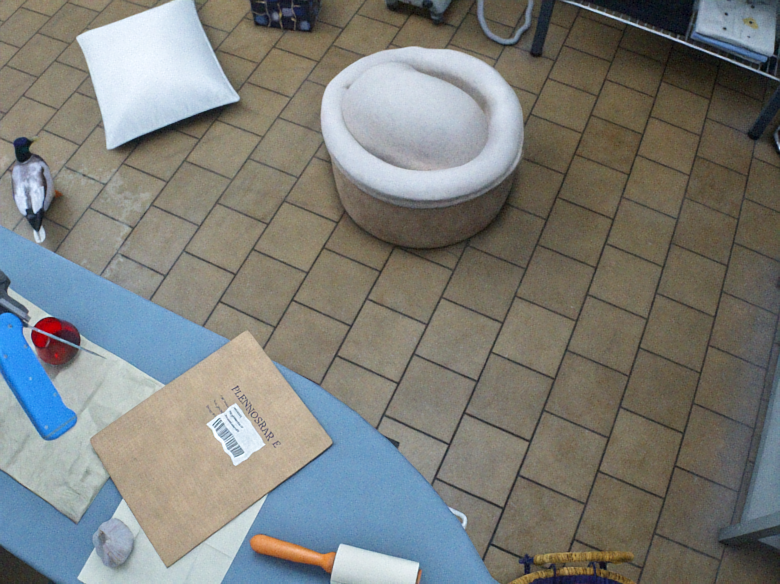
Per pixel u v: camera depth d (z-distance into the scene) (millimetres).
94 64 2345
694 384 1917
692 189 2237
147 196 2184
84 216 2146
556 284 2060
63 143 2287
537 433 1847
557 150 2298
